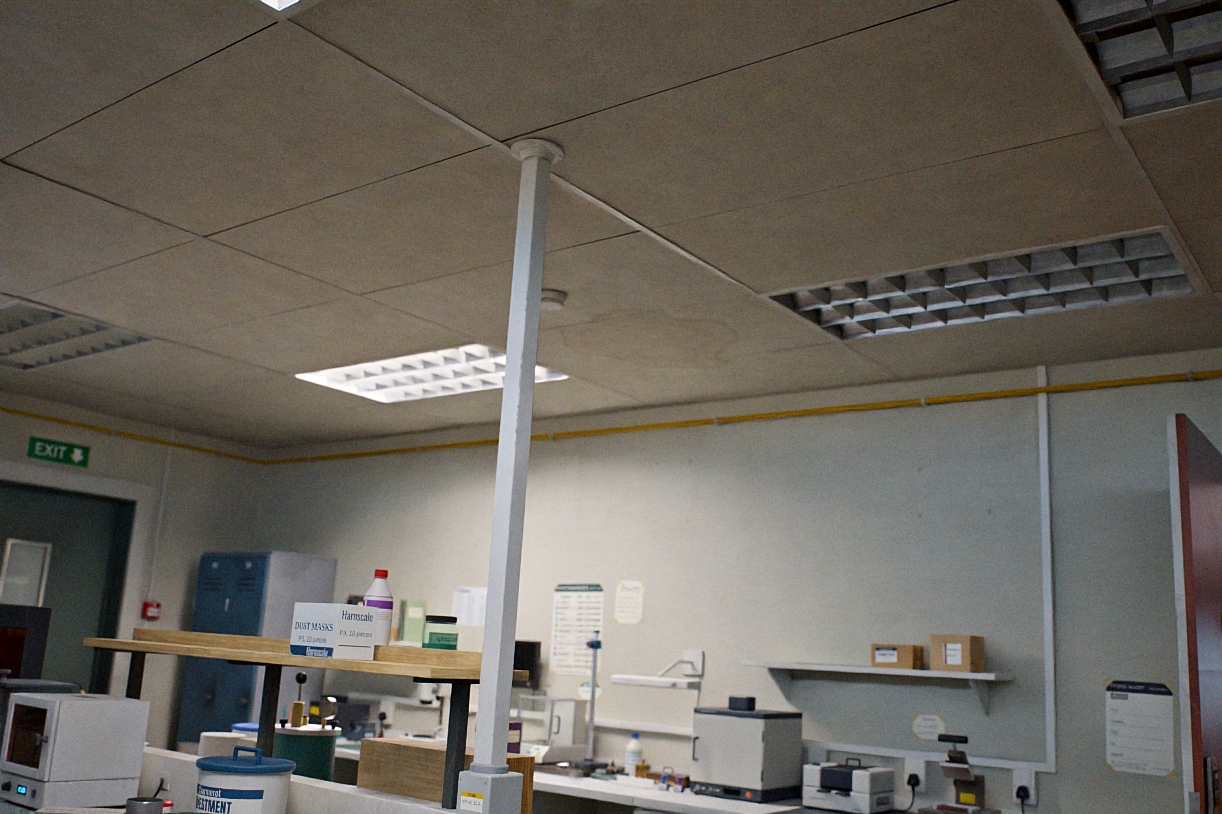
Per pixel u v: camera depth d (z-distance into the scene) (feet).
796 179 8.560
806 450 14.983
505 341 13.611
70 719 8.765
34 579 19.135
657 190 8.922
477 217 9.701
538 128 7.976
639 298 11.652
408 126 8.058
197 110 7.977
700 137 7.960
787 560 14.804
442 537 18.897
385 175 8.932
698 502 15.869
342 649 7.884
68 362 15.979
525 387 7.847
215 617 19.836
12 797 8.832
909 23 6.389
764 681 14.629
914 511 13.864
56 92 7.808
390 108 7.798
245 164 8.863
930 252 9.883
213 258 11.181
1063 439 12.930
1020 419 13.292
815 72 6.987
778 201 8.995
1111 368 12.764
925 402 13.922
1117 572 12.257
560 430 17.773
